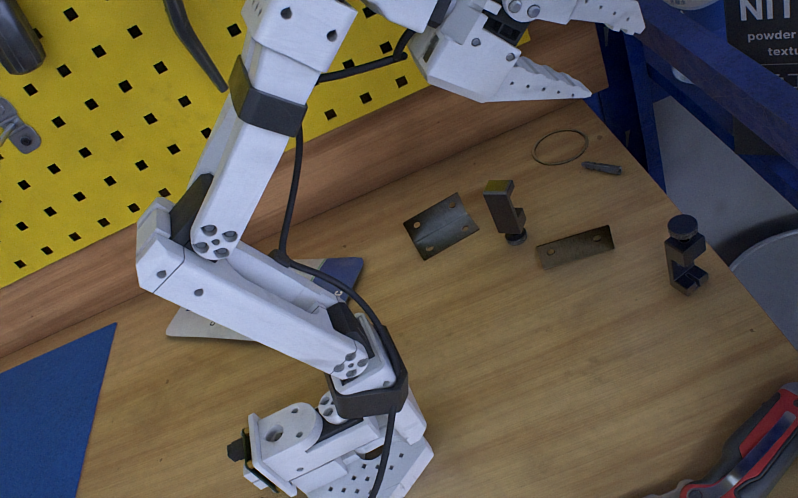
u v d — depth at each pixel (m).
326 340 0.336
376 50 0.574
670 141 0.822
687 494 0.331
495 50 0.283
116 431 0.581
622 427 0.395
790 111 0.346
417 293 0.555
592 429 0.402
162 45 0.538
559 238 0.534
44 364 0.709
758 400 0.370
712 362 0.400
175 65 0.551
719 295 0.433
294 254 0.670
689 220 0.409
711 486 0.328
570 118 0.648
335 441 0.403
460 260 0.563
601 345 0.444
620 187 0.548
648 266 0.476
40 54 0.498
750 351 0.395
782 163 0.493
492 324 0.497
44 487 0.561
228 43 0.547
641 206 0.523
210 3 0.523
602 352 0.440
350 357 0.353
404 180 0.687
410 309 0.545
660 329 0.434
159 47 0.539
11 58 0.480
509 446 0.417
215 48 0.548
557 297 0.491
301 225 0.704
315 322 0.334
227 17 0.533
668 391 0.399
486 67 0.288
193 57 0.524
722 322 0.418
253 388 0.551
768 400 0.352
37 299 0.714
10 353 0.763
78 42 0.523
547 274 0.511
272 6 0.234
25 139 0.566
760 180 0.894
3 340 0.745
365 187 0.691
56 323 0.742
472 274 0.545
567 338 0.460
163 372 0.616
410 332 0.526
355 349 0.348
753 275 0.873
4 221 0.621
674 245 0.418
